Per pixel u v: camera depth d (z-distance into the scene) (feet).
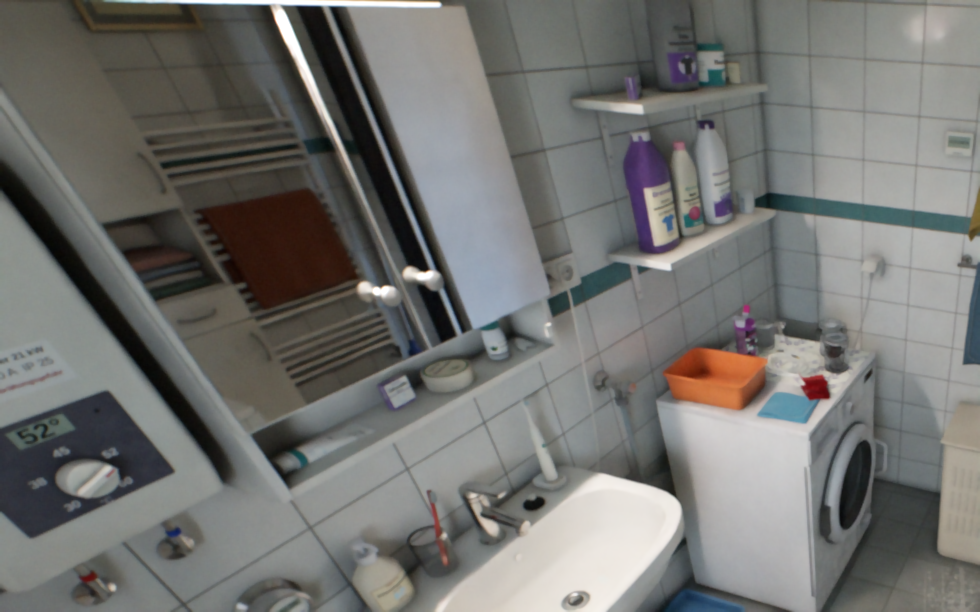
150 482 2.754
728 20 6.437
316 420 3.631
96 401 2.545
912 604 8.046
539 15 4.434
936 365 8.628
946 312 8.138
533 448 5.262
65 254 2.540
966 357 8.048
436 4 3.251
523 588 4.859
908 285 8.092
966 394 8.739
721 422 6.334
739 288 7.818
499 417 4.871
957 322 8.168
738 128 7.031
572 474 5.400
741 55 6.780
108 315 2.709
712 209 6.287
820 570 7.409
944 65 6.571
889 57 6.690
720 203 6.287
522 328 4.708
